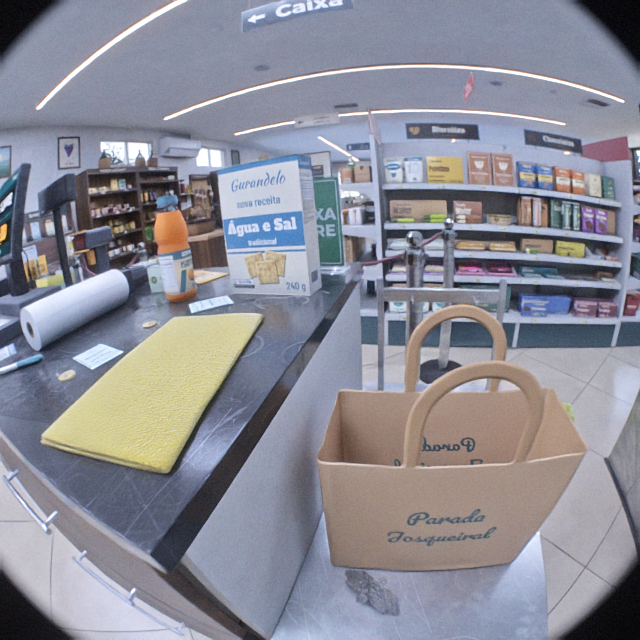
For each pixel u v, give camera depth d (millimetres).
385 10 1645
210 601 203
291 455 338
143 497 162
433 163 1998
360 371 788
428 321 342
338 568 362
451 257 1639
